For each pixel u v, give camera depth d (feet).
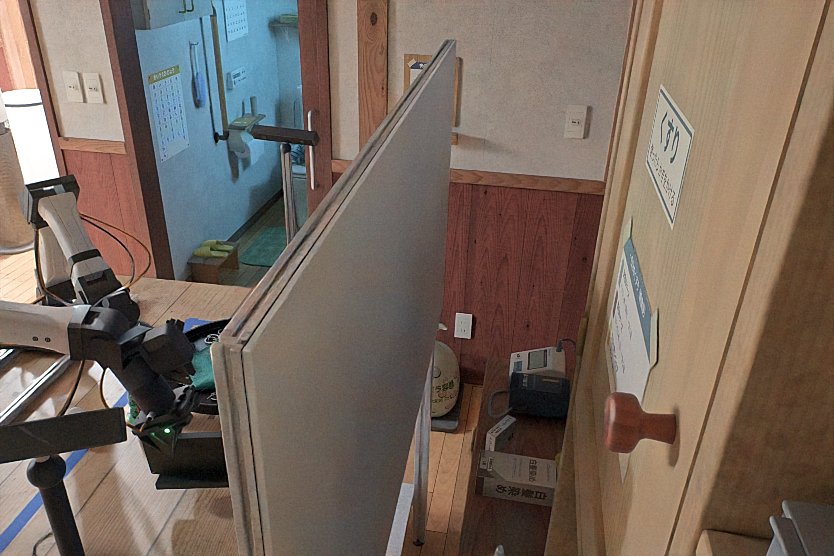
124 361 3.482
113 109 8.906
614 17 7.335
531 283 8.967
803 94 0.580
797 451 0.670
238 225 14.147
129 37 8.692
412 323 3.866
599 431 1.645
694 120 1.024
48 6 8.412
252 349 1.304
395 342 3.248
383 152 2.473
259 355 1.344
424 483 6.836
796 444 0.666
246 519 1.538
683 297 0.896
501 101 7.964
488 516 4.440
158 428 3.644
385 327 2.900
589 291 1.953
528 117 7.994
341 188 2.140
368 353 2.551
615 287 1.638
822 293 0.591
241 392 1.345
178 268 11.826
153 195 9.656
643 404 1.170
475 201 8.572
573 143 8.041
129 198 9.468
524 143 8.145
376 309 2.635
